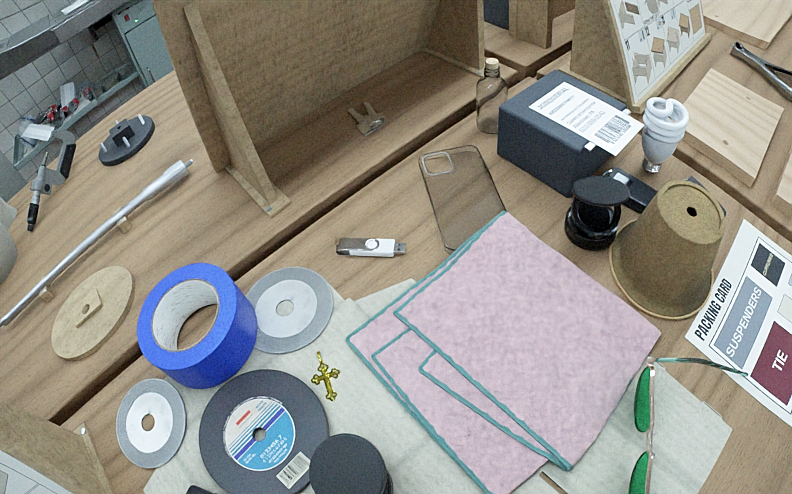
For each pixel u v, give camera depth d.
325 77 0.585
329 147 0.584
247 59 0.443
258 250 0.501
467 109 0.615
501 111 0.477
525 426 0.333
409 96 0.630
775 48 0.662
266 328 0.428
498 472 0.318
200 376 0.375
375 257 0.467
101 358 0.432
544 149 0.460
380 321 0.416
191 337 0.437
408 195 0.513
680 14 0.595
